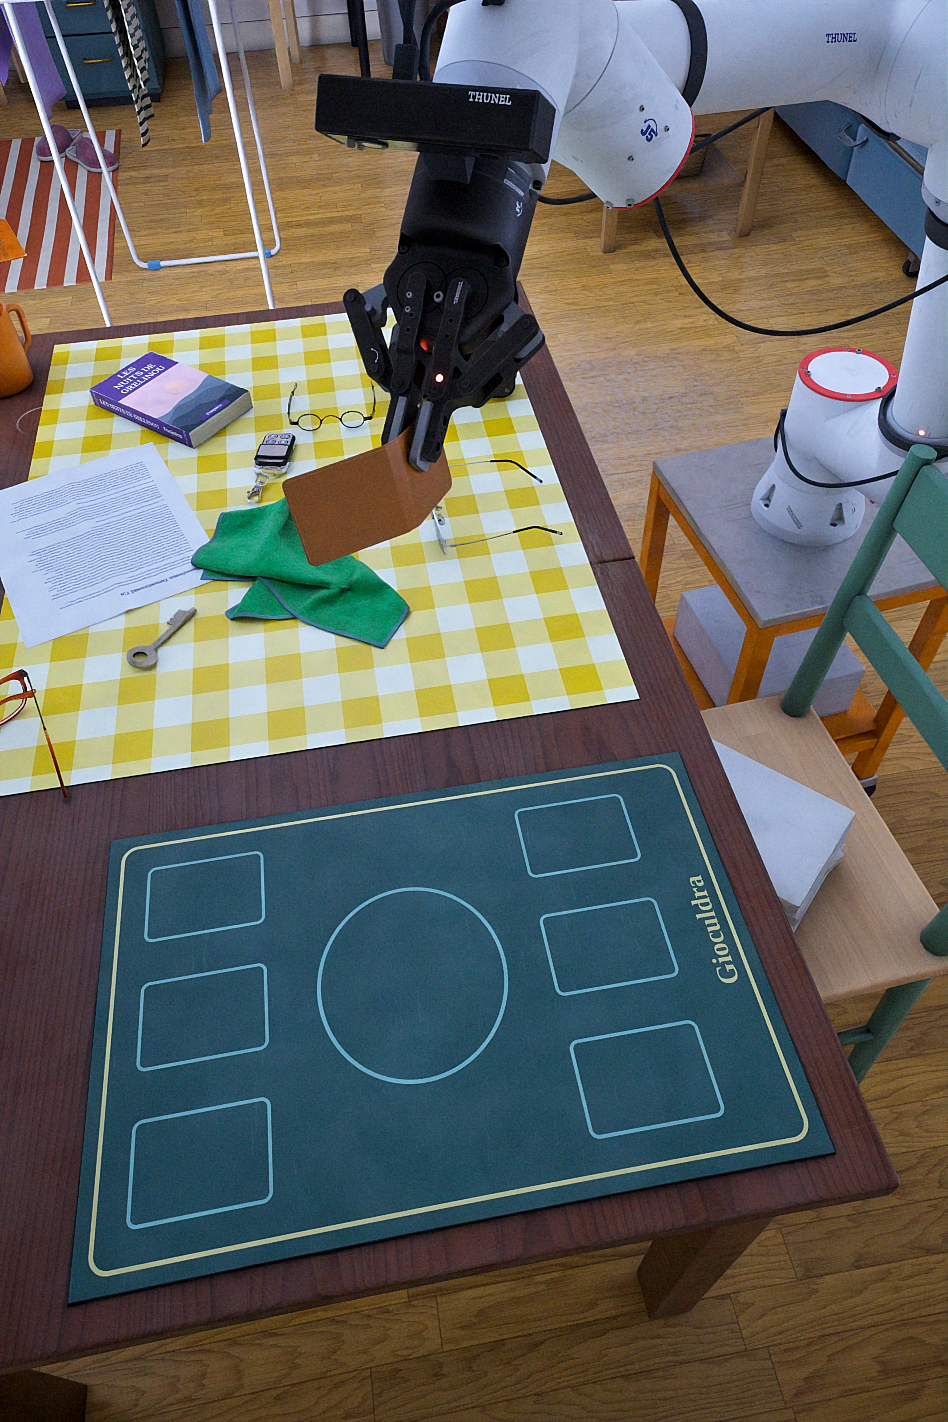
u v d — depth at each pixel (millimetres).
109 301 2926
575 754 855
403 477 570
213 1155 649
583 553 1024
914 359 993
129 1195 635
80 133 3712
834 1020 1443
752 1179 631
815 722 1229
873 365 1182
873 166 2923
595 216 3179
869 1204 1286
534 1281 1242
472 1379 1180
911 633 1940
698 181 2967
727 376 2554
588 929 744
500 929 746
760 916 749
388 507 572
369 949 739
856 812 1141
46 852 810
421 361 581
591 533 1046
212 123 3798
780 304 2778
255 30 4260
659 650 932
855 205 3152
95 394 1215
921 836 1640
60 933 761
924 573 1250
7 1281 610
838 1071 672
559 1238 613
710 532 1317
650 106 617
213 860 795
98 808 836
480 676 917
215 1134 657
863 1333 1197
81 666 943
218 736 881
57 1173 648
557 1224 618
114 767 863
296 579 989
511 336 553
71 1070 692
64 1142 661
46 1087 685
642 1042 686
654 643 938
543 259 3005
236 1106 668
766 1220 821
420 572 1014
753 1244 1261
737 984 712
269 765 859
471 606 978
